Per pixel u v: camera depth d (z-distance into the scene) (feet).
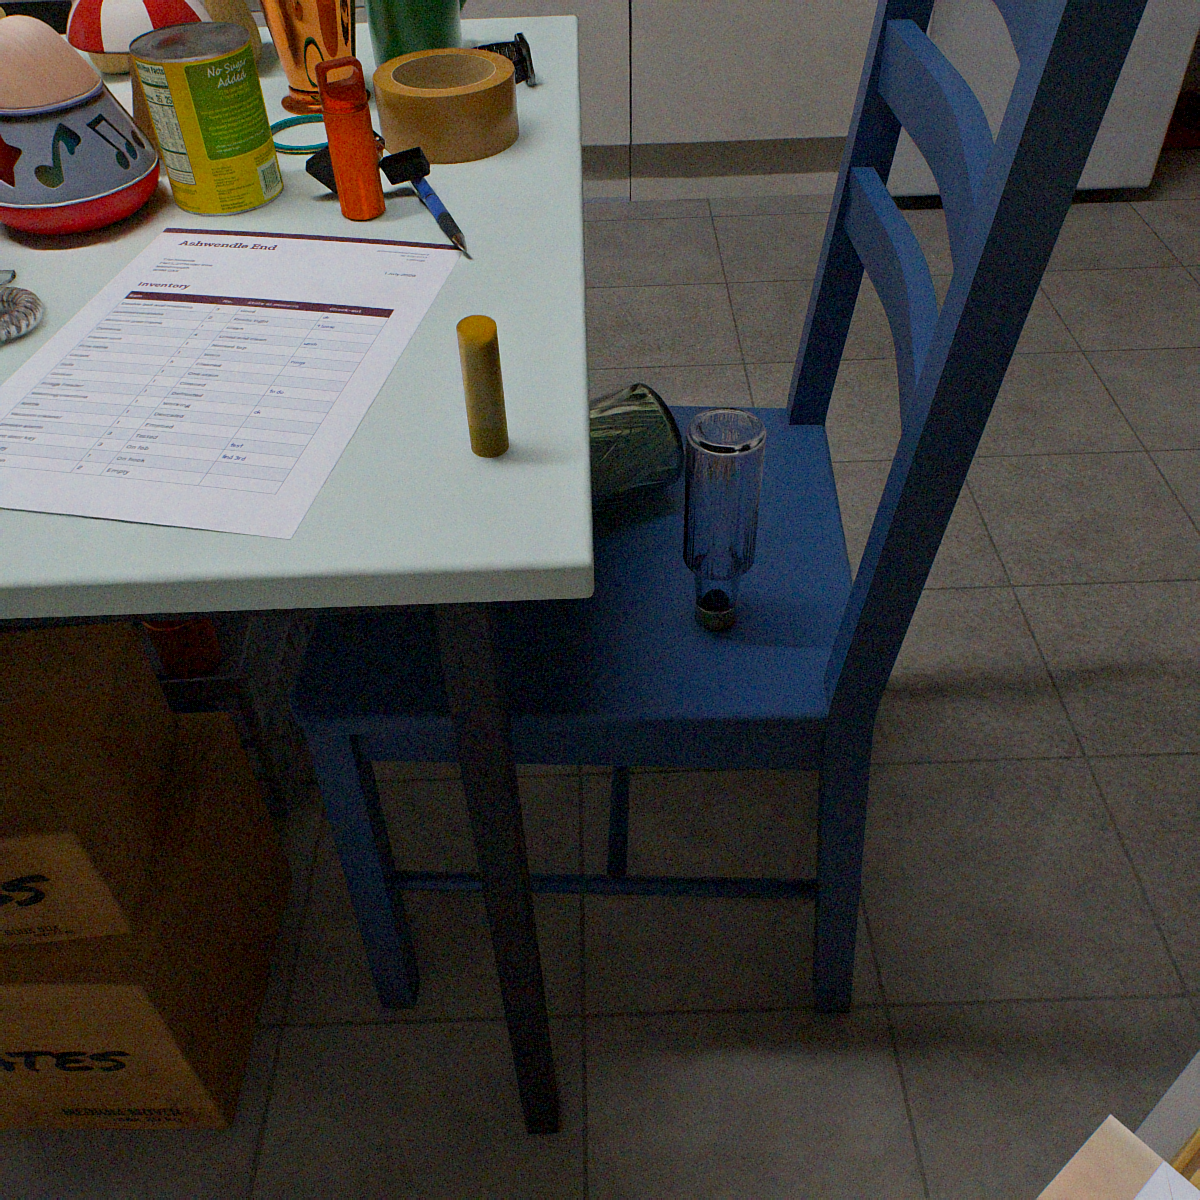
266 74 3.185
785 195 8.260
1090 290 7.102
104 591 1.631
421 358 2.035
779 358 6.618
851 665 2.528
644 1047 3.604
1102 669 4.740
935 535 2.255
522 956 2.672
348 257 2.328
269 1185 3.330
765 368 6.542
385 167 2.505
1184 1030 3.594
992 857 4.080
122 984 2.824
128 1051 3.080
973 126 2.204
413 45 3.052
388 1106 3.490
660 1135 3.403
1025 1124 3.396
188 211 2.514
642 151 8.013
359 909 3.313
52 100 2.279
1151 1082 3.476
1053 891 3.974
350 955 3.871
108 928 2.896
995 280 1.870
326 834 4.241
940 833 4.162
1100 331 6.736
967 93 2.335
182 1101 3.307
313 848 4.197
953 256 2.132
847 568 3.033
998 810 4.230
